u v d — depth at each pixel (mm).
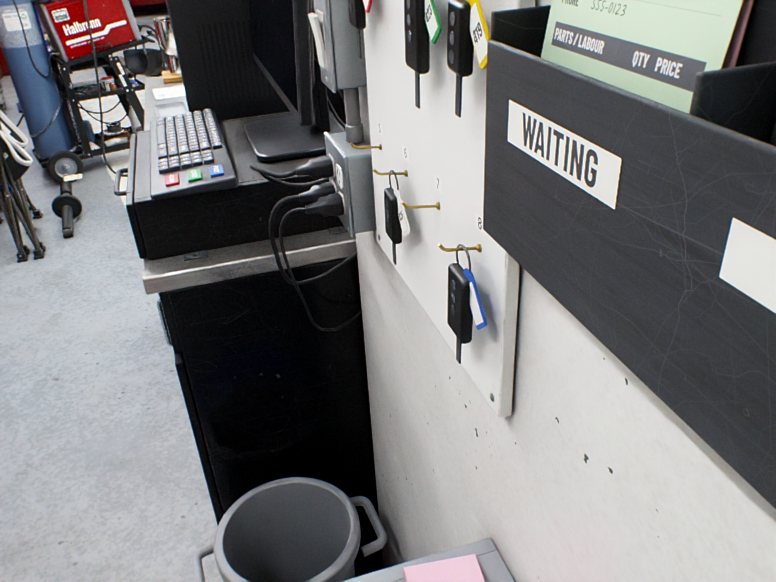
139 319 2682
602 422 451
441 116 583
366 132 911
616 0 328
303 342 1215
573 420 491
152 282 1074
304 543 1378
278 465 1338
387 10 669
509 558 687
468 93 518
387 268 947
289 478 1304
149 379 2336
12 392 2313
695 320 269
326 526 1334
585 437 478
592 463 475
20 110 5607
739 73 248
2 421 2183
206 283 1104
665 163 268
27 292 2923
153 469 1960
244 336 1172
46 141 4037
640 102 275
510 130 392
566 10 368
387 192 721
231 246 1149
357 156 867
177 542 1730
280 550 1372
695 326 270
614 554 470
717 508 352
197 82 1463
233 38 1441
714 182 244
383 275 978
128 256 3175
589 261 337
